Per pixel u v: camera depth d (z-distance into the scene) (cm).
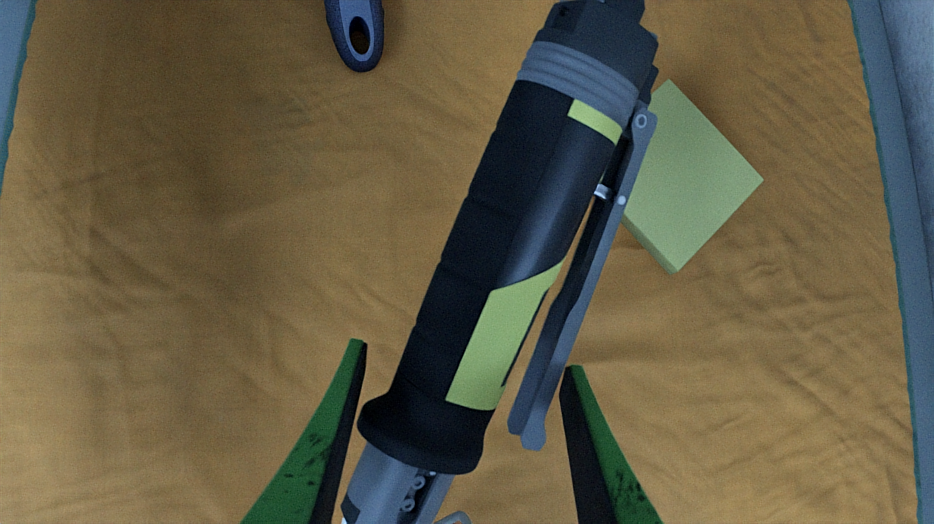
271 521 10.5
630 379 32.3
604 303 32.9
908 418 34.0
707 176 33.7
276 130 32.4
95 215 30.5
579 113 14.7
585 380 16.8
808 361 33.8
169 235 30.8
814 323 34.3
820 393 33.6
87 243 30.2
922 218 37.9
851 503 32.7
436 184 32.9
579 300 17.0
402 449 15.3
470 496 30.4
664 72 35.8
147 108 31.8
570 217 15.4
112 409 29.0
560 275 32.9
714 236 34.3
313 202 32.0
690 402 32.6
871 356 34.4
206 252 30.9
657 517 11.9
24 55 31.4
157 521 28.4
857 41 38.2
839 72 37.5
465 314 15.2
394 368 31.0
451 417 15.6
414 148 33.1
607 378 32.2
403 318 31.5
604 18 14.4
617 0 14.9
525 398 18.3
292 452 12.4
